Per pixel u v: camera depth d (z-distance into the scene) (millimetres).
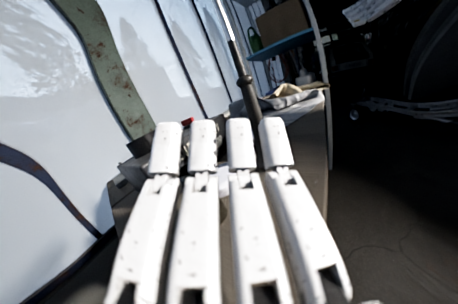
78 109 357
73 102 338
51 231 268
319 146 138
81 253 320
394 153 856
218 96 958
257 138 127
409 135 891
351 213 688
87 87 374
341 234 620
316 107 258
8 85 233
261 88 1579
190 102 763
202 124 65
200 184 55
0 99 228
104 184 432
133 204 180
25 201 241
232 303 51
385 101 1182
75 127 353
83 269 293
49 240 264
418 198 497
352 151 1133
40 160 260
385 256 401
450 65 1103
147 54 553
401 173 684
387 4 148
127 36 464
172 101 671
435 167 574
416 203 486
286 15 706
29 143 246
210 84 894
